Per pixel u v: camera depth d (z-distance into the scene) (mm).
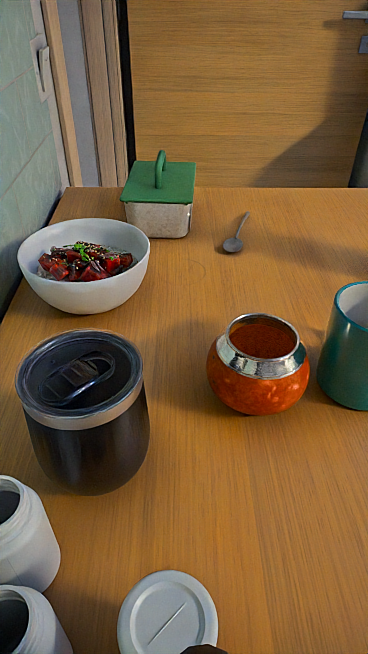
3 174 534
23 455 371
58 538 318
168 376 444
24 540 250
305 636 274
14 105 571
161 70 1625
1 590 216
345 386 399
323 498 345
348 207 757
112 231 565
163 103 1697
